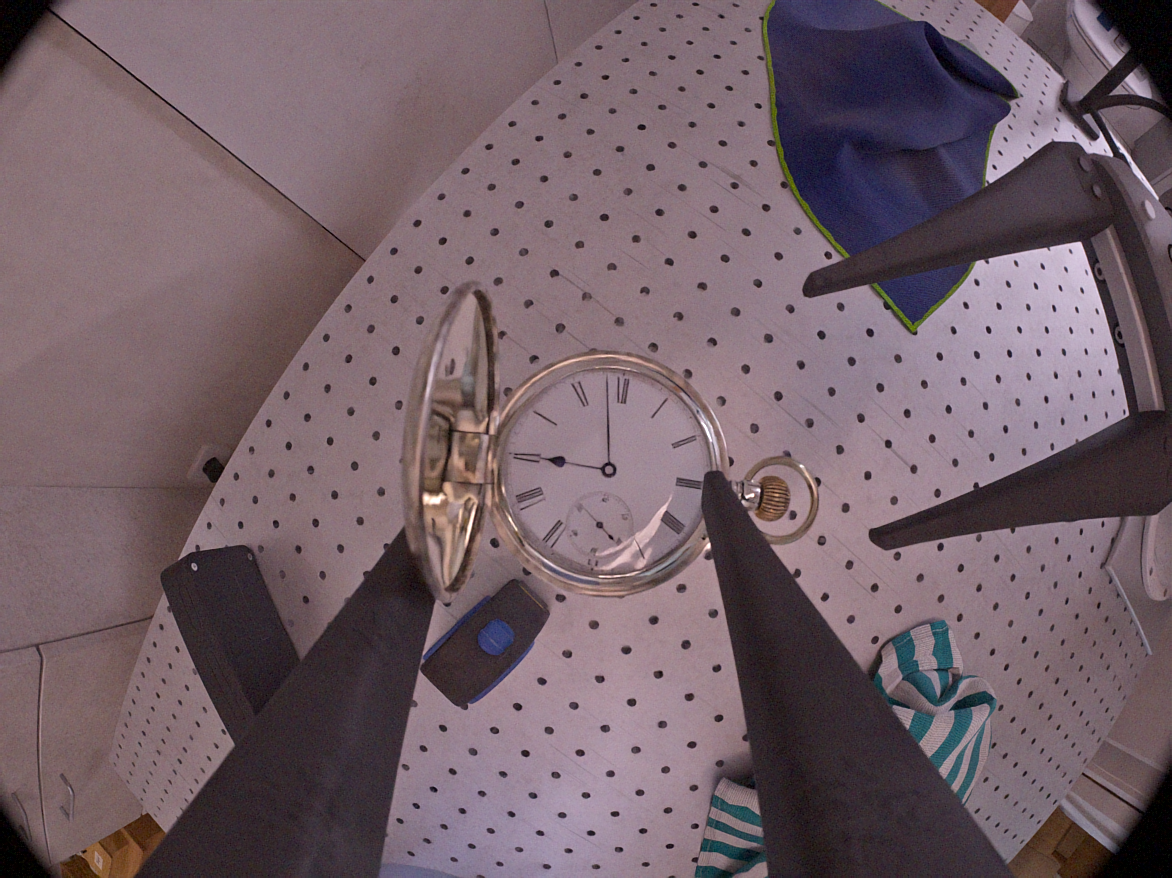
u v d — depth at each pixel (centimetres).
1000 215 8.5
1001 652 28.1
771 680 5.7
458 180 34.3
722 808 27.3
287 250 69.5
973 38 30.8
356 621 6.8
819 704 5.1
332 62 48.8
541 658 31.7
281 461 34.3
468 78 71.1
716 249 32.2
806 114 31.8
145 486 69.1
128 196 38.8
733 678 30.4
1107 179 7.3
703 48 33.3
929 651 27.9
